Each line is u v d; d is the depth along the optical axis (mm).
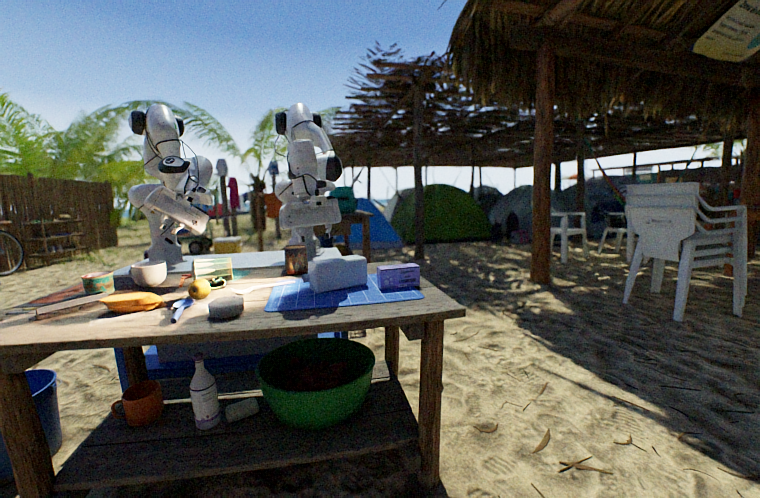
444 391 1259
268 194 4137
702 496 700
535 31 2386
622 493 734
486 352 1576
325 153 979
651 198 1881
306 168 855
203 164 981
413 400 1207
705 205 1629
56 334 580
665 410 1022
